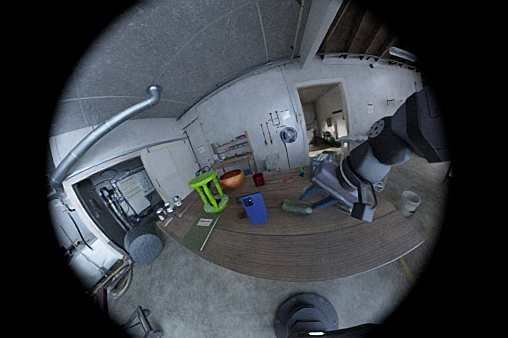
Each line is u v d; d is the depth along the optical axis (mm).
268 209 416
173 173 2205
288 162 2107
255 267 193
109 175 1235
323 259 147
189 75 1062
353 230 163
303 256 180
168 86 1046
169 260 784
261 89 1665
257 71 1421
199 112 2286
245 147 2405
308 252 184
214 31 418
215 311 280
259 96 1753
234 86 1761
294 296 316
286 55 1041
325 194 358
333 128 3165
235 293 449
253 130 2154
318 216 279
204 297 399
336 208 267
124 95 533
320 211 294
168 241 1141
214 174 492
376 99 753
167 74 785
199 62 870
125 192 1407
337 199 149
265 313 253
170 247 1016
